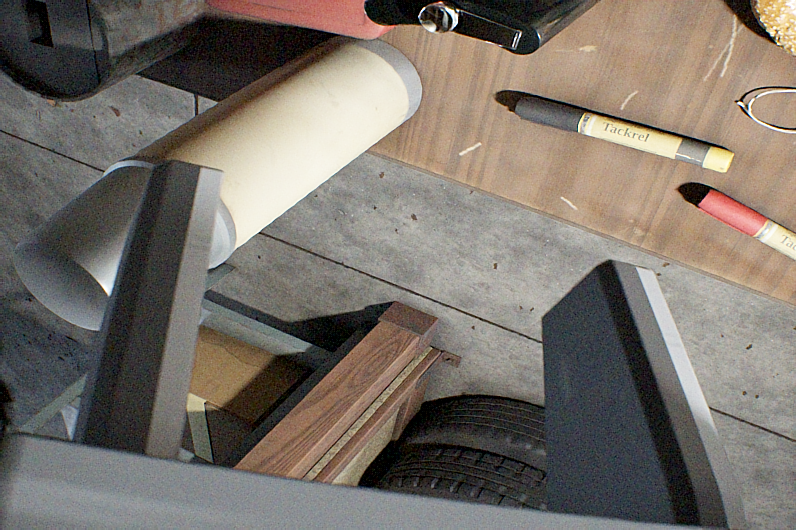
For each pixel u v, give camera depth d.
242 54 0.715
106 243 0.470
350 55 0.622
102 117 2.042
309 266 2.082
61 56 0.669
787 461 1.831
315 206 1.932
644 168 0.625
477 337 1.995
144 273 0.107
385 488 2.010
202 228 0.117
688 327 1.703
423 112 0.677
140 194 0.493
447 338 2.043
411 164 0.719
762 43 0.522
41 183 2.350
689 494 0.110
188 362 0.099
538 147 0.653
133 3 0.630
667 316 0.138
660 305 0.140
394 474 2.034
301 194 0.580
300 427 1.752
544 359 0.151
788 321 1.584
